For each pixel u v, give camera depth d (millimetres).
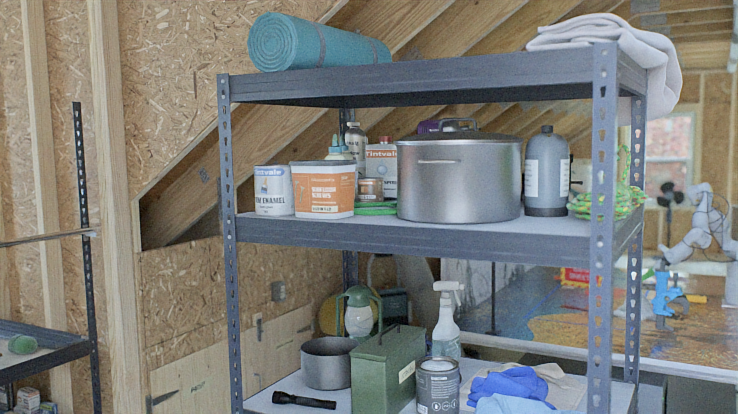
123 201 2533
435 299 4314
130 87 2485
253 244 3249
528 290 3772
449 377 1513
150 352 2671
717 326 3012
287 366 3526
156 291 2688
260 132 2978
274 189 1539
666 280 2953
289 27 1480
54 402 2811
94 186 2648
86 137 2639
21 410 2710
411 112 3923
